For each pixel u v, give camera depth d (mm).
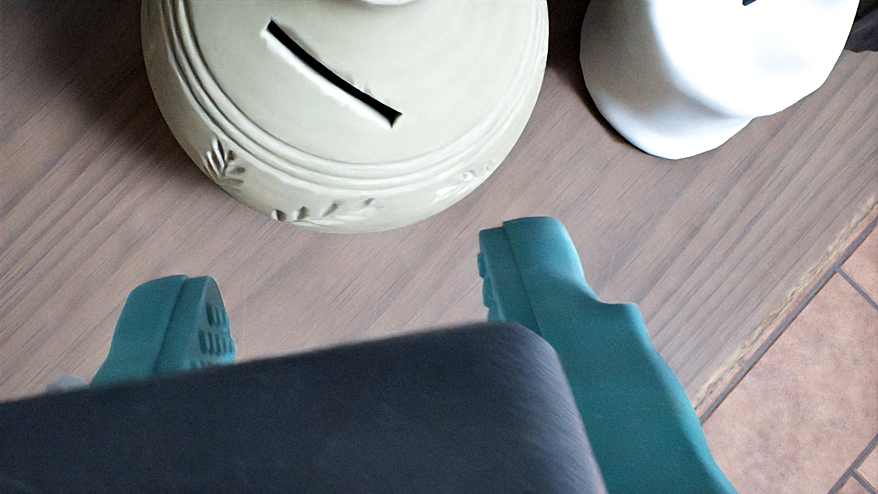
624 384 122
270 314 446
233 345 176
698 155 482
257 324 445
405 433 50
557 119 474
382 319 453
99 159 443
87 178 441
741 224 481
